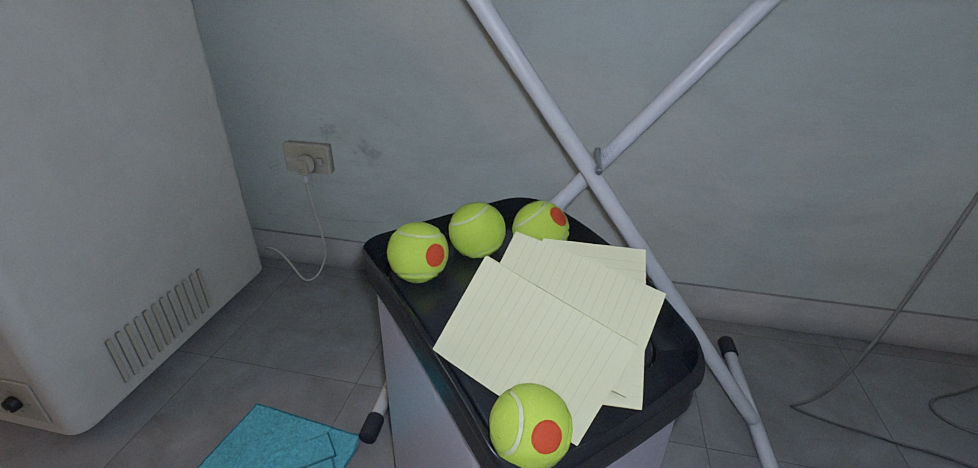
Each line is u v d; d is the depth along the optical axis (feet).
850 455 2.770
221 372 3.277
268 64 3.569
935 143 2.888
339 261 4.314
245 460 2.708
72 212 2.475
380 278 1.623
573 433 1.371
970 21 2.573
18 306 2.284
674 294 2.516
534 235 1.810
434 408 1.619
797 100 2.934
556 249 1.550
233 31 3.501
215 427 2.902
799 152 3.076
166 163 3.003
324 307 3.878
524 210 1.862
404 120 3.554
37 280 2.349
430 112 3.480
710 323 3.746
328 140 3.775
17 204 2.227
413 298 1.691
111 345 2.764
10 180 2.188
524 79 2.109
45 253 2.370
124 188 2.744
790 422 2.962
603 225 3.624
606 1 2.895
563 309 1.386
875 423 2.959
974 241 3.113
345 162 3.840
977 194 2.128
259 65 3.589
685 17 2.847
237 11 3.421
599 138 3.308
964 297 3.305
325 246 4.183
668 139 3.212
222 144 3.452
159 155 2.946
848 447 2.814
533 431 1.184
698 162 3.244
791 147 3.072
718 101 3.032
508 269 1.441
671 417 1.531
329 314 3.805
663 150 3.255
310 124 3.740
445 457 1.659
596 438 1.323
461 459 1.528
